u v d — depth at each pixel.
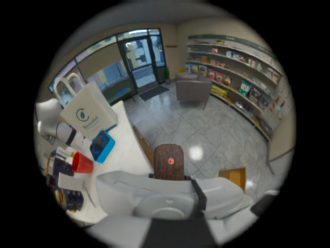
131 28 0.709
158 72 2.431
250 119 1.053
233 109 1.474
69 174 0.137
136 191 0.059
